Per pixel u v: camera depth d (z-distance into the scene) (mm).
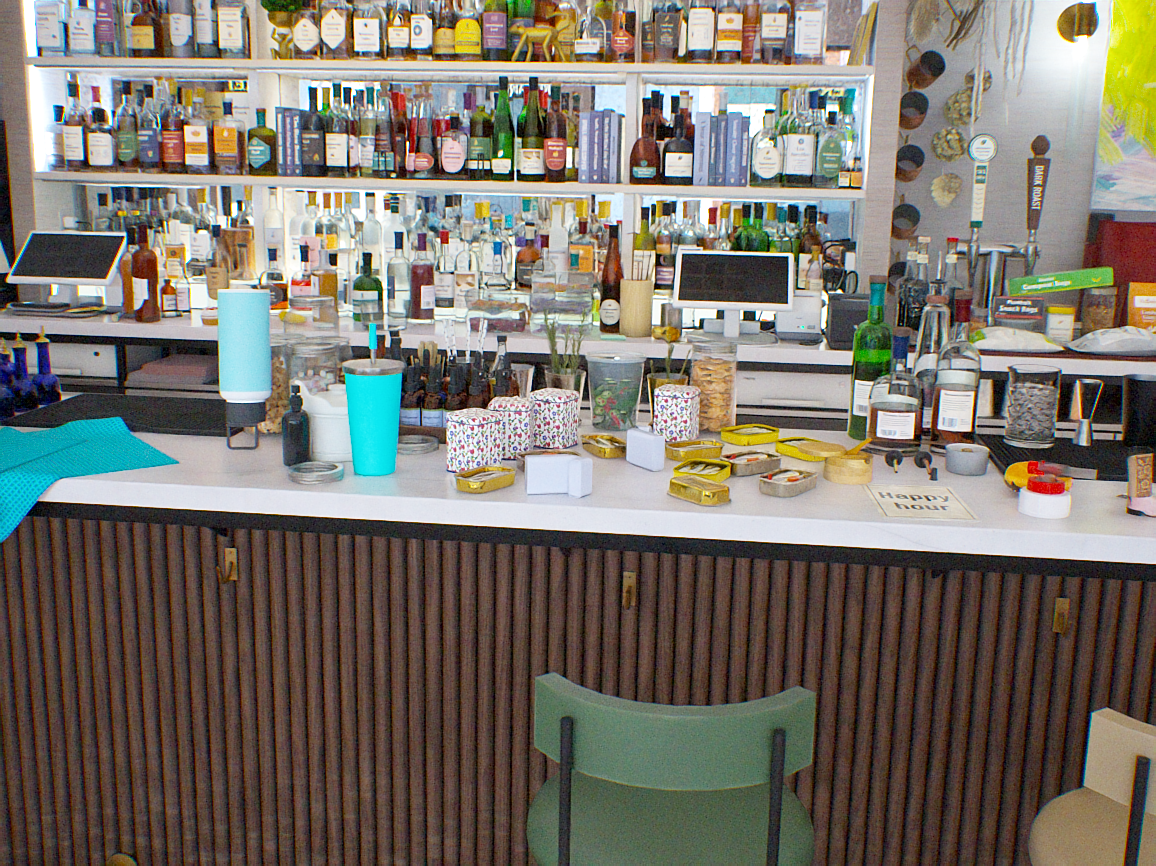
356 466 2036
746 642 2149
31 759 2379
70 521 2259
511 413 2138
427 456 2174
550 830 1564
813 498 1948
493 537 1932
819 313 3716
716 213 4149
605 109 3941
